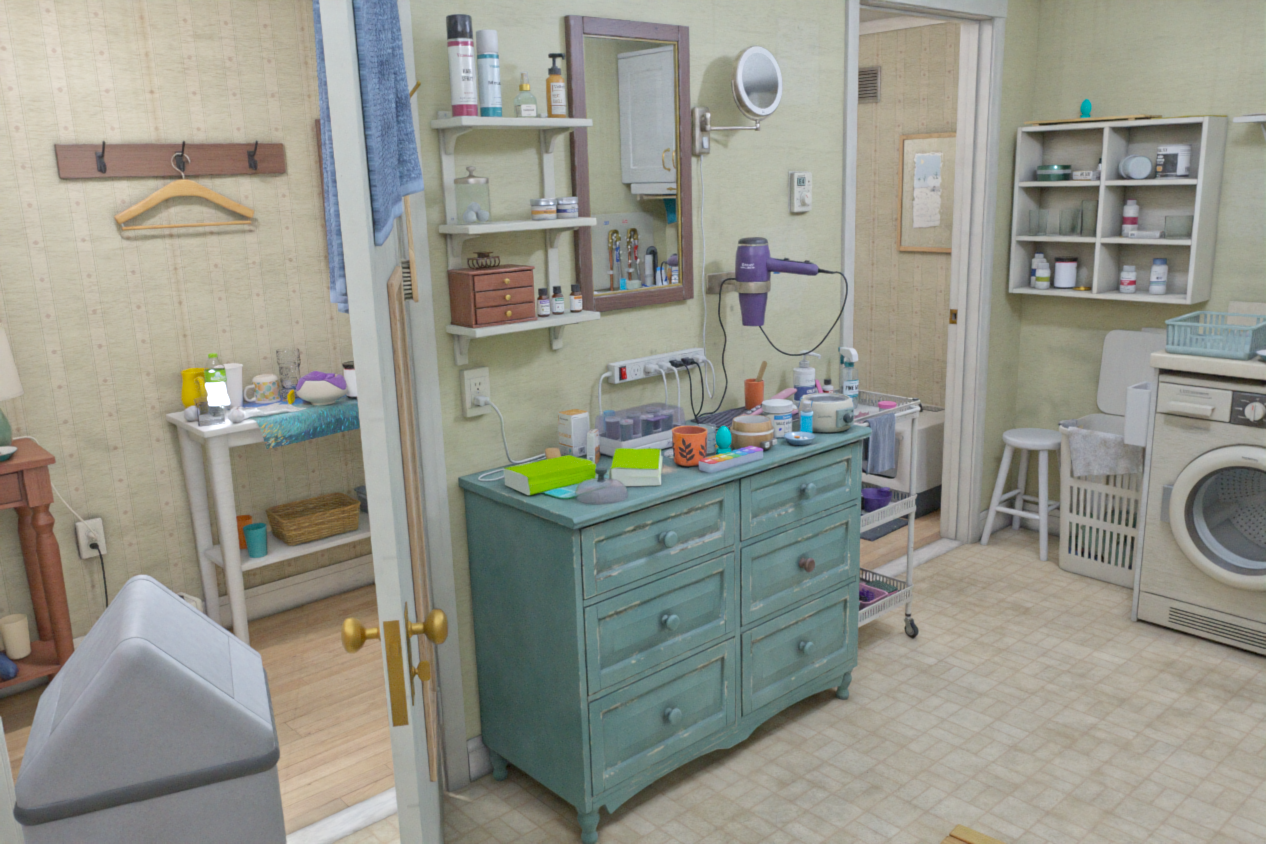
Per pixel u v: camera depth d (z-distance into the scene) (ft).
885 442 9.951
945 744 9.078
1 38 9.616
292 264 11.814
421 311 7.705
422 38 7.419
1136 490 12.875
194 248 11.065
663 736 8.165
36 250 10.077
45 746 5.068
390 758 9.135
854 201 11.003
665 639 8.010
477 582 8.293
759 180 10.019
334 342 12.307
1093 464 12.169
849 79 10.605
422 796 5.599
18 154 9.851
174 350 11.092
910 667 10.491
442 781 8.471
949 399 13.658
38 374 10.257
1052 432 13.547
